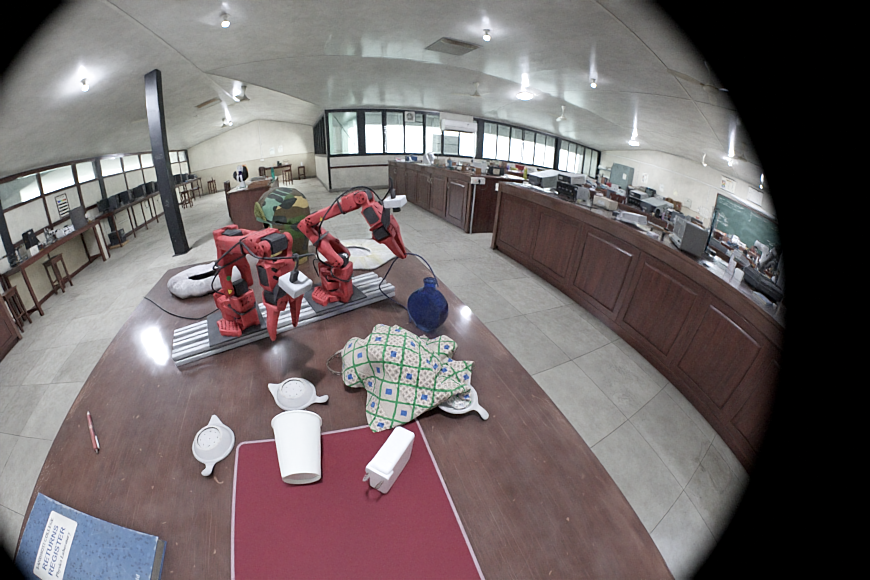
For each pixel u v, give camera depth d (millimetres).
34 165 2218
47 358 1691
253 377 557
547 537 250
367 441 425
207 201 8871
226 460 390
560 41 1906
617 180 7717
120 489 306
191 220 6126
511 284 2564
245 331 635
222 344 619
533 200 2493
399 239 614
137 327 725
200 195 11026
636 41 1076
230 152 10423
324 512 324
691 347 1032
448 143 7750
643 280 1434
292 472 328
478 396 491
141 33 1398
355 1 1828
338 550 277
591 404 1269
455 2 1693
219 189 11145
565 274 2289
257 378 555
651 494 697
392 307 770
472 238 3775
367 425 452
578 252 2075
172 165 8509
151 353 619
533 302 2265
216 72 3378
